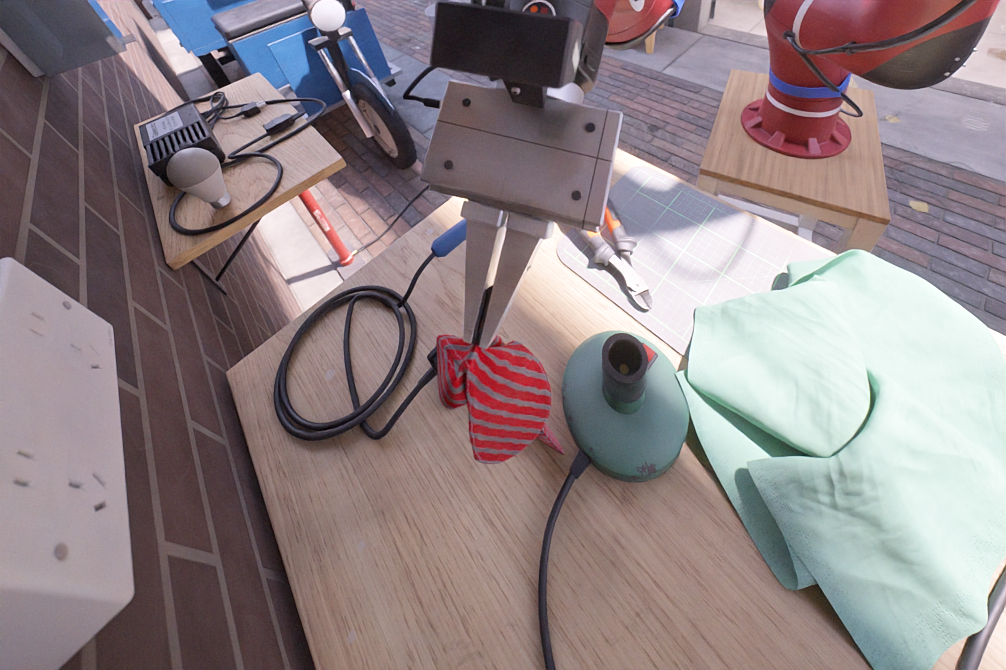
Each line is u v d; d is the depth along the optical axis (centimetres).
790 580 29.8
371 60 196.9
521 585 31.5
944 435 32.5
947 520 30.7
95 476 19.4
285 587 34.2
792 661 27.3
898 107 181.6
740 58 230.2
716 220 55.4
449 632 30.2
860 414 33.7
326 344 48.8
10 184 34.6
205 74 307.4
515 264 26.3
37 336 21.3
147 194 66.3
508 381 26.9
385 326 49.7
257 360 48.3
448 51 18.8
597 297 49.2
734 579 30.4
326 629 31.0
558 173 26.1
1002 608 27.6
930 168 152.9
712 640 28.4
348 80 185.8
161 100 149.2
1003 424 35.1
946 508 31.0
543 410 30.3
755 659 27.6
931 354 40.1
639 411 36.8
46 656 15.5
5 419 17.0
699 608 29.6
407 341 47.8
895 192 146.6
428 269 55.3
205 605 25.6
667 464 34.5
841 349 37.6
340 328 50.2
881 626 27.8
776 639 28.1
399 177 186.9
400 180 185.2
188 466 32.6
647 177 63.3
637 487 35.2
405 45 303.0
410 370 45.2
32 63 53.2
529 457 37.8
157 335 41.0
